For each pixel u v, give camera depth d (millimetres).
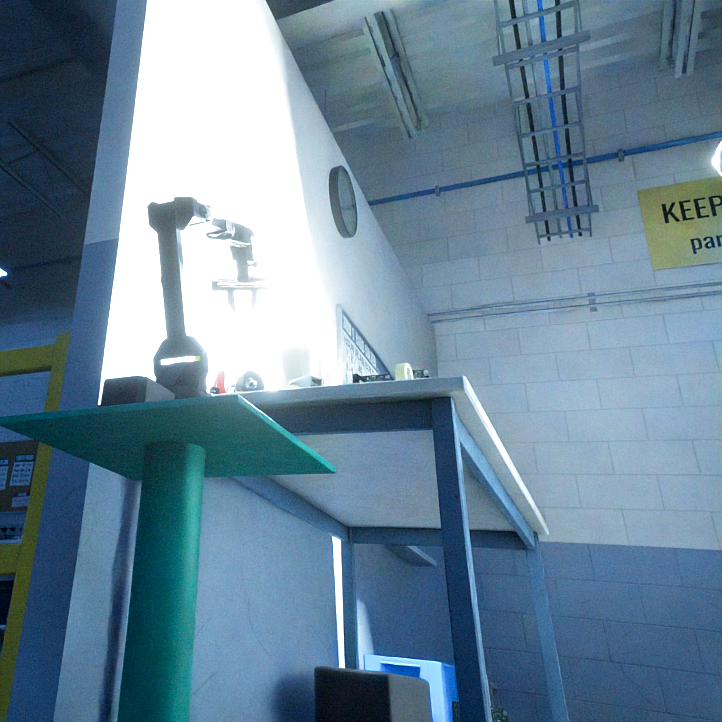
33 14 5801
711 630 4458
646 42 5732
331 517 2688
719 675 4379
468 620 1310
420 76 6057
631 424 4988
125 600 1629
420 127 6526
